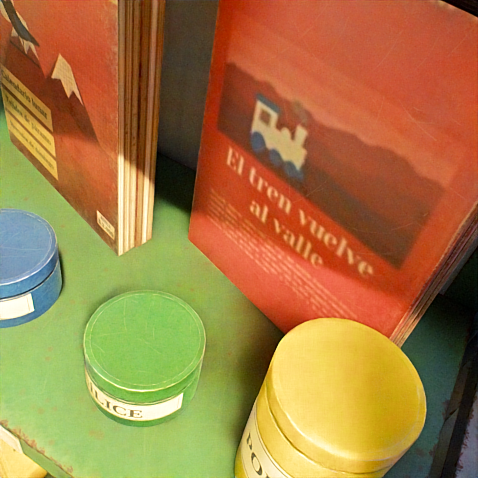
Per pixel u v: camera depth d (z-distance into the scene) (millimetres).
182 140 573
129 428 355
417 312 342
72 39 367
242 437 327
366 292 341
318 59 297
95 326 349
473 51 231
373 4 258
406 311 321
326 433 243
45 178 524
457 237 274
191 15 478
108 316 357
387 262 317
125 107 364
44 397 360
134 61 346
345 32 277
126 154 394
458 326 472
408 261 304
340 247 343
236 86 359
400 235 301
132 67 348
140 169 414
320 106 309
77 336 400
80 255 459
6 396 357
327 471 248
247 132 369
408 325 352
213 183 426
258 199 389
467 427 398
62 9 360
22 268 374
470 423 401
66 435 344
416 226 290
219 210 435
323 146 320
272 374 261
